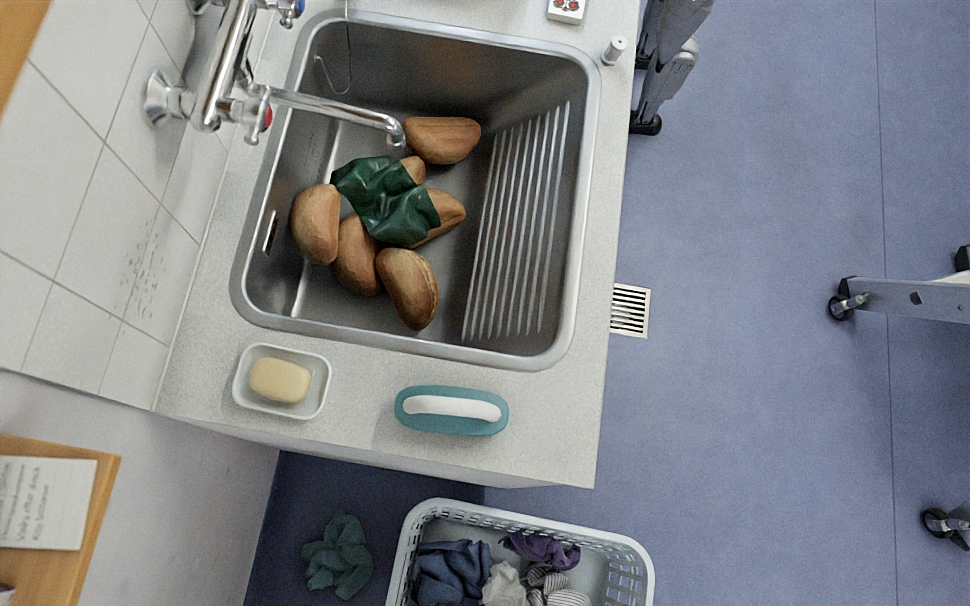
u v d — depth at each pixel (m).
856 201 2.042
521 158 1.167
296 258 1.183
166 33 0.765
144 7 0.710
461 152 1.224
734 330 1.899
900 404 1.853
